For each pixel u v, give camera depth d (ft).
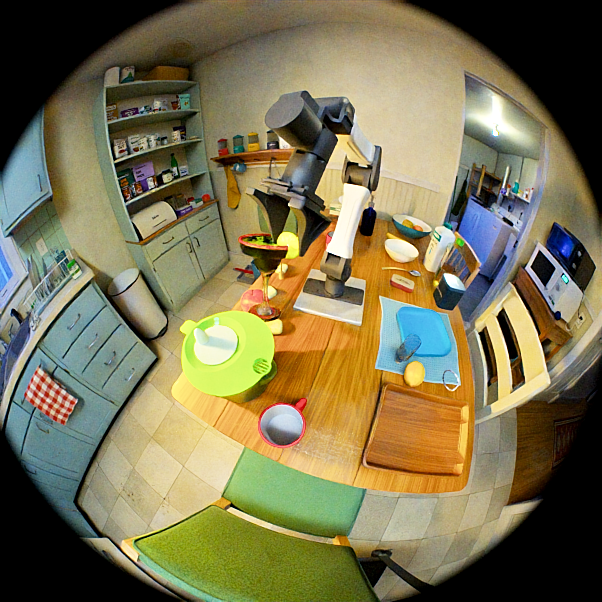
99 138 1.499
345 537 0.809
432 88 1.329
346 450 0.987
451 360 1.373
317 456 0.973
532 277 1.985
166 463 2.284
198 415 1.154
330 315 1.788
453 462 0.715
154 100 2.109
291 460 0.958
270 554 0.457
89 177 1.970
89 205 2.302
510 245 4.407
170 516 1.415
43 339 1.060
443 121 1.766
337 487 1.296
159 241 3.814
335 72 1.882
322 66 1.832
